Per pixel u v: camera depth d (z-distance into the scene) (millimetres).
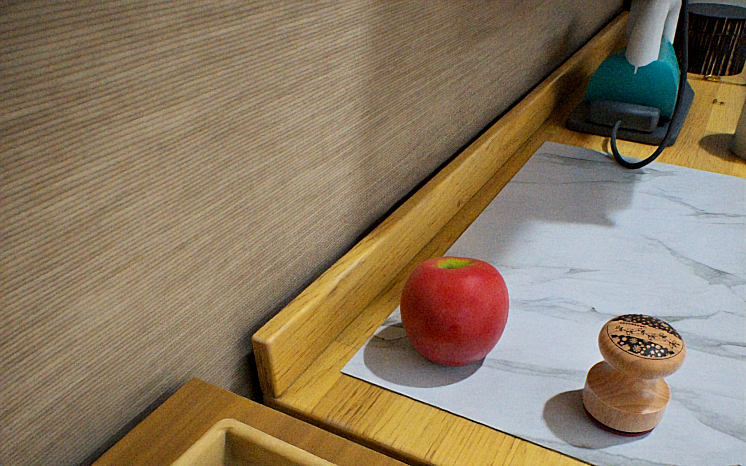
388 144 451
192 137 277
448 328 355
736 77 929
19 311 226
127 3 228
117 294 265
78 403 263
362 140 415
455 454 339
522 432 351
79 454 272
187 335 314
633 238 530
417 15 433
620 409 336
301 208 373
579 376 389
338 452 273
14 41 197
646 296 461
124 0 227
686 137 727
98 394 272
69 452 267
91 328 258
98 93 229
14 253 218
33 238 222
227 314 338
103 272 255
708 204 584
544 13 703
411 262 496
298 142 350
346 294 409
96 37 221
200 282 311
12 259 218
